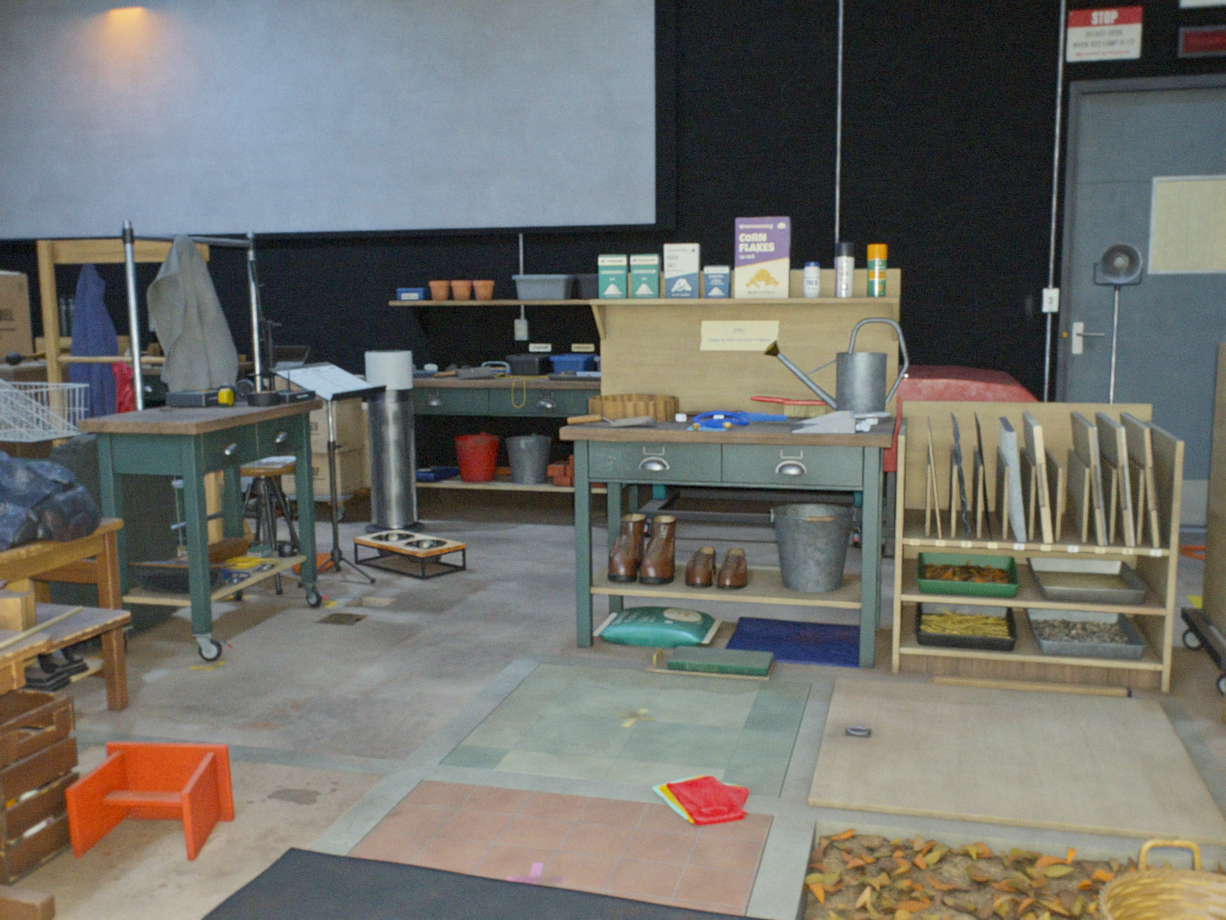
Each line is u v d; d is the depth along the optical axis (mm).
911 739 3333
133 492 4445
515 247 6883
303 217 7161
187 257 4935
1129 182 6097
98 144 7442
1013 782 3038
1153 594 3894
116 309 7616
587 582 4231
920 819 2873
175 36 7202
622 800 2995
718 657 4009
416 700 3742
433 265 7026
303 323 7295
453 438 7154
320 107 7031
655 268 4429
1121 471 3727
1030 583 4052
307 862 2672
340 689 3852
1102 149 6107
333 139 7039
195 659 4182
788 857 2688
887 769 3128
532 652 4226
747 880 2585
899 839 2822
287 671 4040
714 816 2883
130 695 3813
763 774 3147
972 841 2789
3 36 7502
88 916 2460
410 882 2576
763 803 2970
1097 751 3235
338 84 6981
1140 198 6095
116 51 7317
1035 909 2490
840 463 3943
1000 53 6081
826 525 4090
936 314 6345
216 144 7237
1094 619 4195
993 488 4335
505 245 6896
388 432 6233
